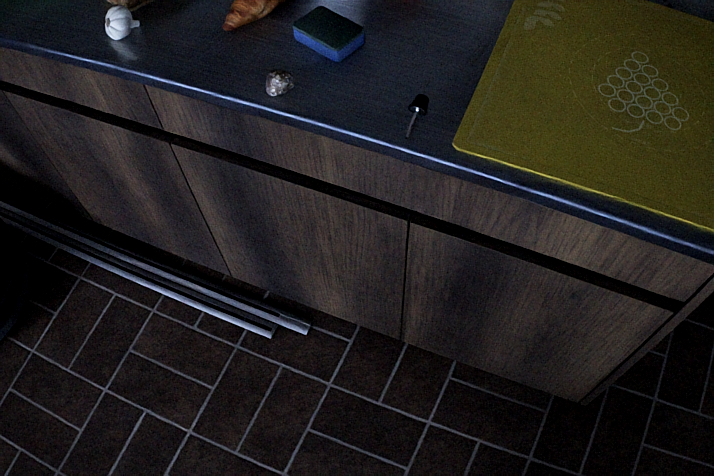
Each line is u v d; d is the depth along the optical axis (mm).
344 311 1566
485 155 851
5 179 1830
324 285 1470
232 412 1607
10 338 1722
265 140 1029
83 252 1856
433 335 1467
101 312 1759
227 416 1602
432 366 1654
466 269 1130
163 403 1622
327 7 1021
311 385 1639
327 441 1563
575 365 1298
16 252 1743
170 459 1545
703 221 789
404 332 1525
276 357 1680
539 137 864
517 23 983
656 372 1614
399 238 1132
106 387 1646
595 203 813
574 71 927
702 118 878
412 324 1460
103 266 1830
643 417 1554
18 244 1765
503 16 1000
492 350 1405
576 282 1015
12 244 1699
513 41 961
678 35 970
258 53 971
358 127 887
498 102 897
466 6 1014
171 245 1677
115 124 1204
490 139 864
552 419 1567
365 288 1388
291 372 1658
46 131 1369
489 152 853
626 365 1202
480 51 958
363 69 944
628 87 909
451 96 912
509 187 842
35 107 1281
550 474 1496
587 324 1122
